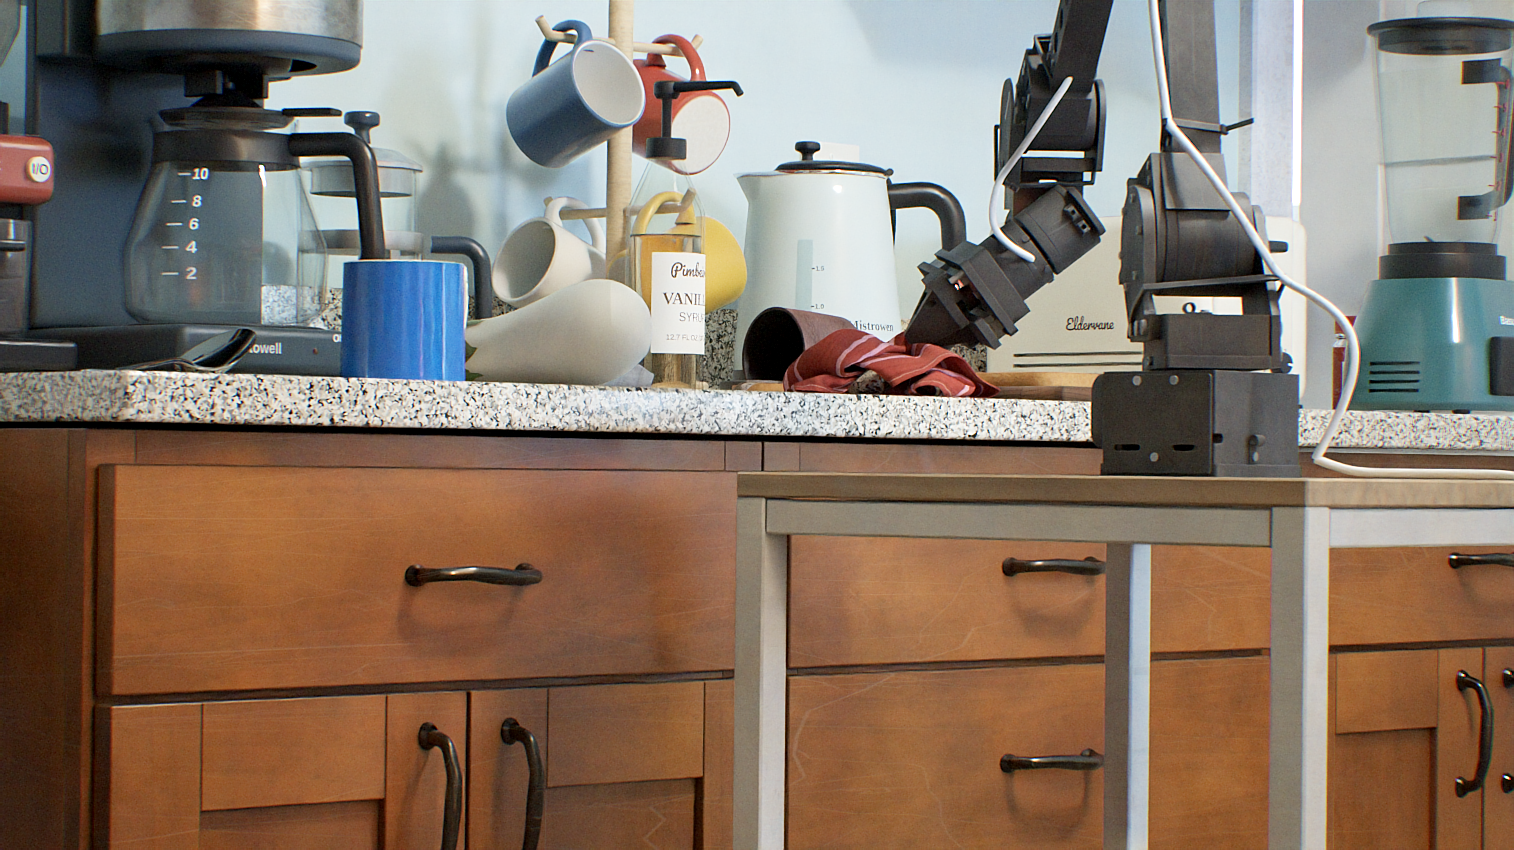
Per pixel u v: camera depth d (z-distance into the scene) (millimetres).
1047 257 2875
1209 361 2311
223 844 2387
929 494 2231
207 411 2342
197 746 2363
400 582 2479
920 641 2835
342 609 2445
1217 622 3088
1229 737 3099
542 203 3361
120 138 2760
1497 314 3539
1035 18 3833
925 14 3717
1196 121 2390
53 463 2357
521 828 2554
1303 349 3493
